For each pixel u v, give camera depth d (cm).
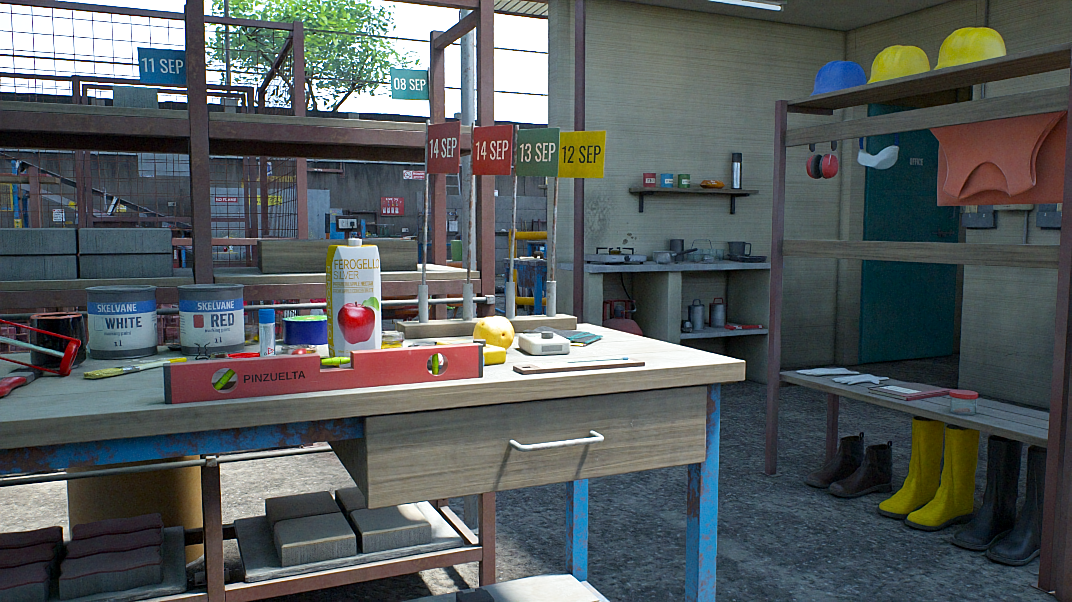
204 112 191.0
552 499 318.1
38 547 208.8
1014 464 273.3
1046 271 476.8
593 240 539.7
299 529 222.3
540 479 125.6
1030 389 488.5
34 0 331.8
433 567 224.7
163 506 243.8
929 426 300.6
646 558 261.3
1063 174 241.8
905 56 288.3
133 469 189.7
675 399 134.8
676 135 559.3
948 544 272.7
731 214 584.1
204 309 142.4
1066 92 228.4
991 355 511.7
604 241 543.2
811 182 612.0
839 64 316.8
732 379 138.4
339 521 228.5
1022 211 489.2
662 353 147.4
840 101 325.1
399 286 213.9
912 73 287.6
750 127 584.5
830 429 361.9
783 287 609.6
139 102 191.5
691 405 136.2
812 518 297.4
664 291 516.9
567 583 185.3
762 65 584.1
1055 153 243.7
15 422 95.4
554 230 179.2
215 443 108.1
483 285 223.6
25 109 176.4
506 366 133.3
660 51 548.4
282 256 211.1
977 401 291.5
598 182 537.5
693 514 143.3
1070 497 226.6
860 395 305.9
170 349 149.6
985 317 514.6
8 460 98.4
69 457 101.1
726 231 583.6
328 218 491.9
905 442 403.3
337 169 1971.5
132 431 100.7
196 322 142.6
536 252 563.6
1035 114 238.0
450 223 1744.1
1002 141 253.1
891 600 231.6
